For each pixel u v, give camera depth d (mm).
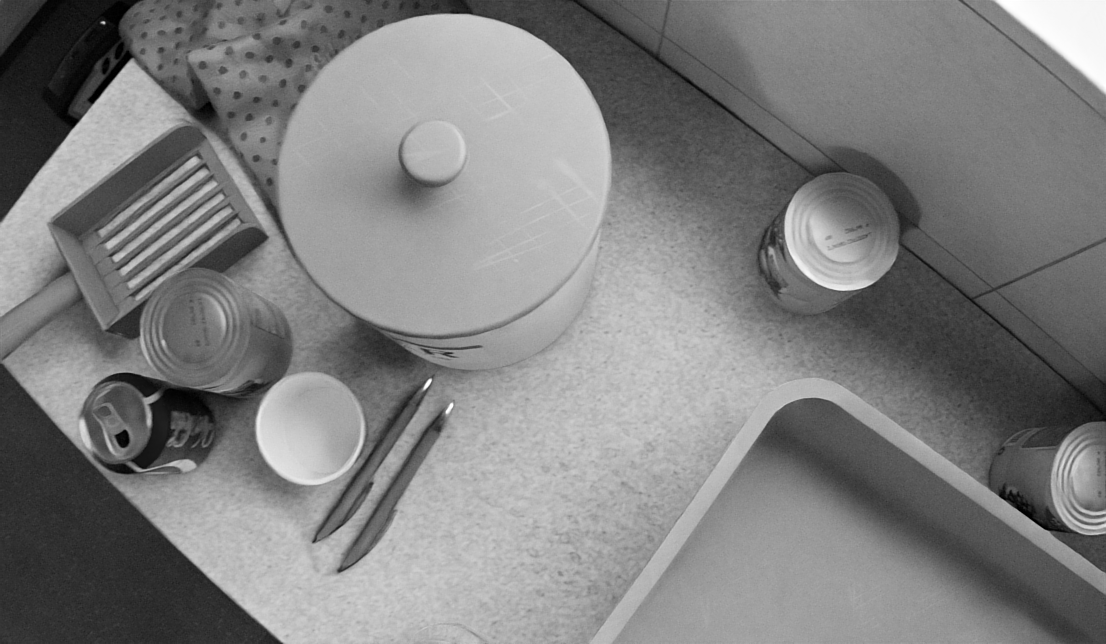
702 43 648
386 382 669
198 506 649
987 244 594
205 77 661
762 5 549
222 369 570
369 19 711
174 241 686
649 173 700
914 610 627
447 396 667
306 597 636
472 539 646
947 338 673
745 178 699
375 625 632
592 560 642
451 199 481
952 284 685
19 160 1609
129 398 560
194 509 649
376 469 648
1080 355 618
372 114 491
